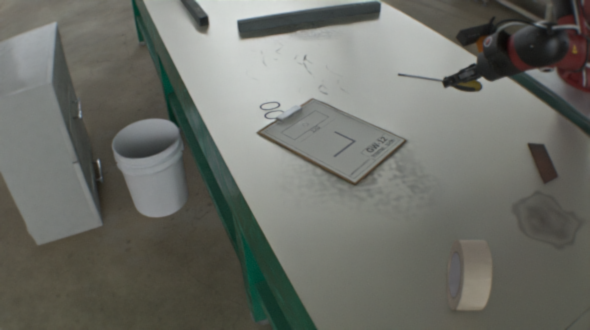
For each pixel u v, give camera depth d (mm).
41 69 1653
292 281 819
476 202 960
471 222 915
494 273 808
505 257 836
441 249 863
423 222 922
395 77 1399
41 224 1876
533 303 744
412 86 1354
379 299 781
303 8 1890
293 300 858
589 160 1059
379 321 746
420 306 764
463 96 1307
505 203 953
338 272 832
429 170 1049
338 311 766
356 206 965
